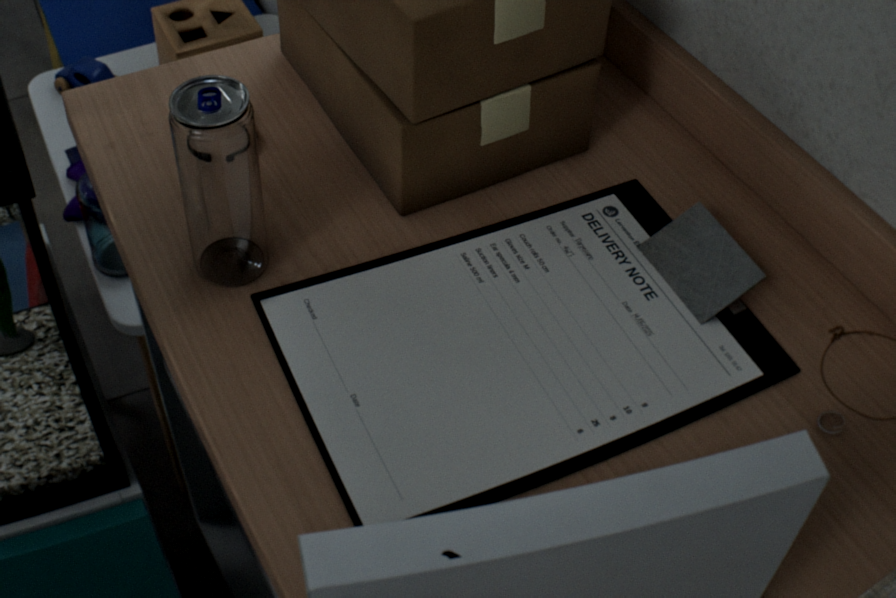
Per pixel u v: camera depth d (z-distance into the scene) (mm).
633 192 869
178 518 1544
